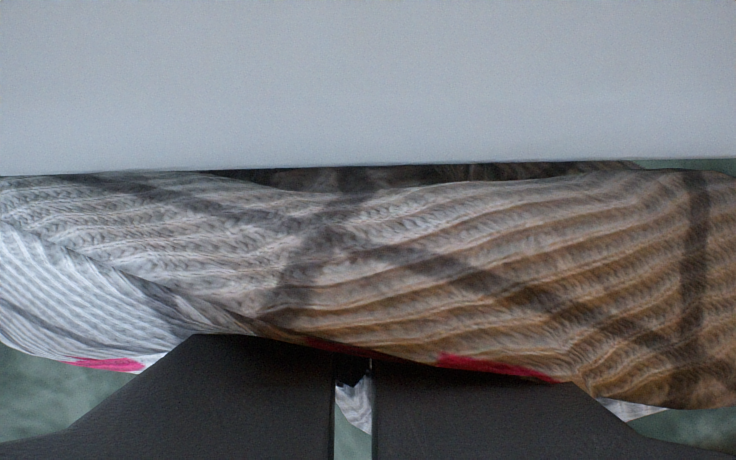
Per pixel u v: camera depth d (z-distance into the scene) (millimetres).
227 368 110
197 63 109
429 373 110
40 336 133
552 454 97
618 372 111
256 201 116
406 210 115
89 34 108
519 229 115
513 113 113
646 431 374
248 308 109
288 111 111
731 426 377
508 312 111
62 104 109
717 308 120
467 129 114
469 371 110
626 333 114
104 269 112
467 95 112
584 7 111
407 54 111
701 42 113
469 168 179
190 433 99
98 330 123
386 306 109
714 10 112
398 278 111
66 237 114
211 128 111
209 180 120
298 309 109
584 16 111
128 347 125
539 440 99
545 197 118
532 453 97
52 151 112
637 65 113
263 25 109
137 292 112
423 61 111
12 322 134
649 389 112
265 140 113
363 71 111
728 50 113
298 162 116
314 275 111
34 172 115
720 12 112
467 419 102
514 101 113
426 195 117
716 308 120
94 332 124
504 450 97
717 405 116
